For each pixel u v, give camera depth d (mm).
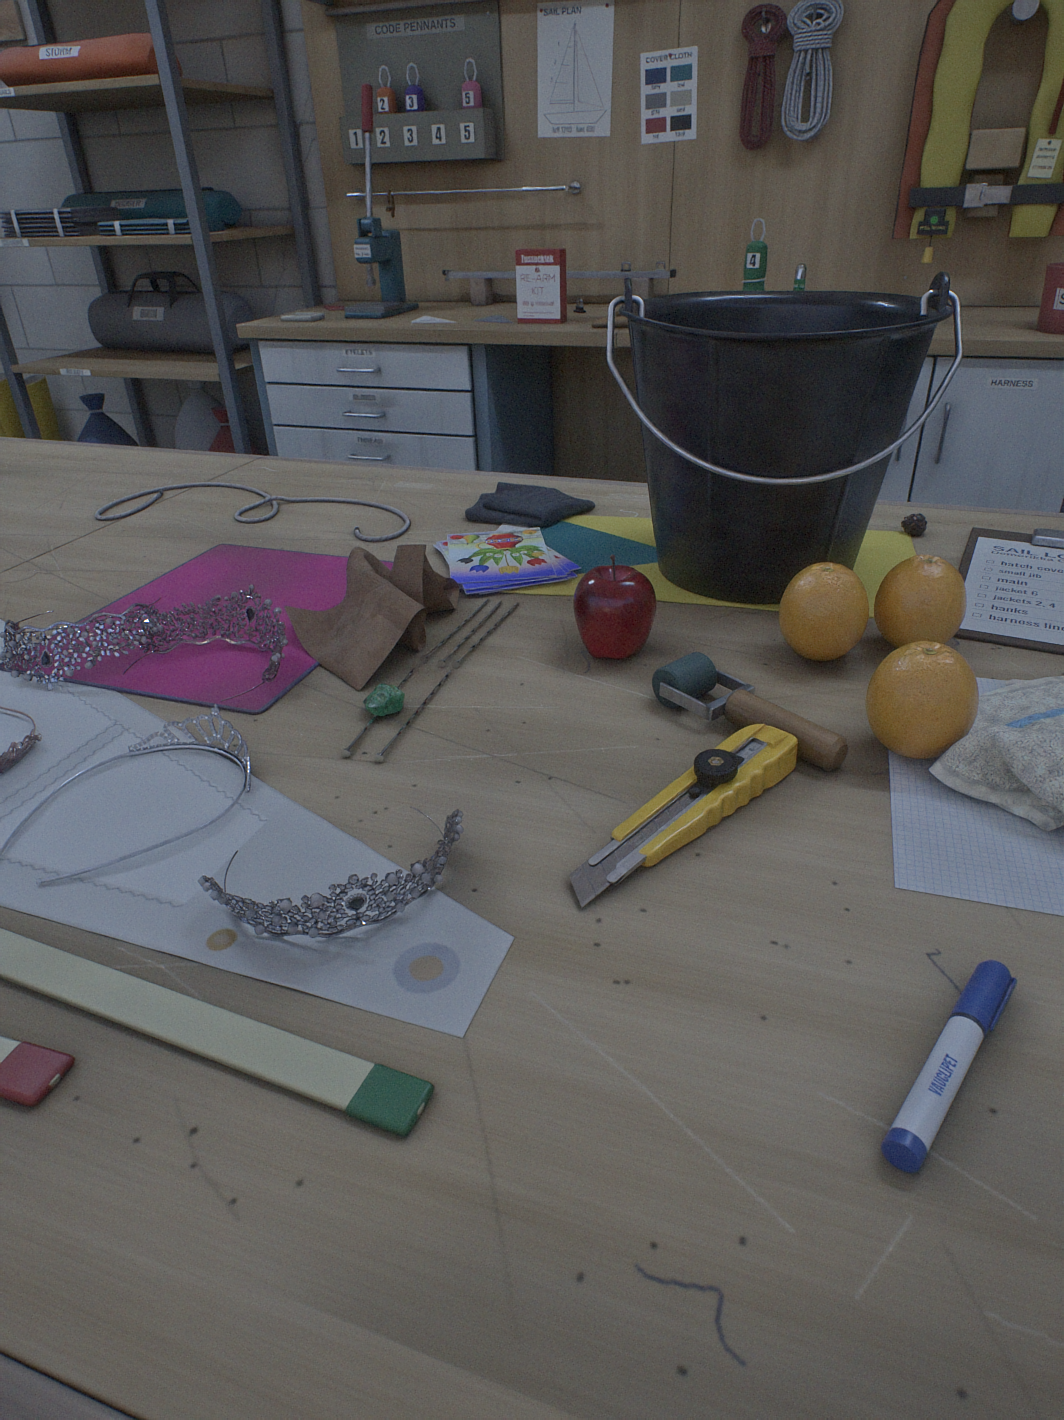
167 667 827
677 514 900
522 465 2698
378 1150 409
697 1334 340
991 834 588
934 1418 315
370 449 2560
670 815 595
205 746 705
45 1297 359
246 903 503
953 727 622
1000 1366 328
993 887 545
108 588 1006
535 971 499
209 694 780
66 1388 333
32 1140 419
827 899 541
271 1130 420
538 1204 385
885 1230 371
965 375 1966
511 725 726
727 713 701
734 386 782
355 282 2894
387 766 680
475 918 536
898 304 906
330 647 839
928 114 2123
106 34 2796
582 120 2450
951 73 2052
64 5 2796
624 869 556
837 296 960
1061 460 1984
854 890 547
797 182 2353
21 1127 425
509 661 823
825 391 771
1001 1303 346
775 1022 464
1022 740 588
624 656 807
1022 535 1050
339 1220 382
